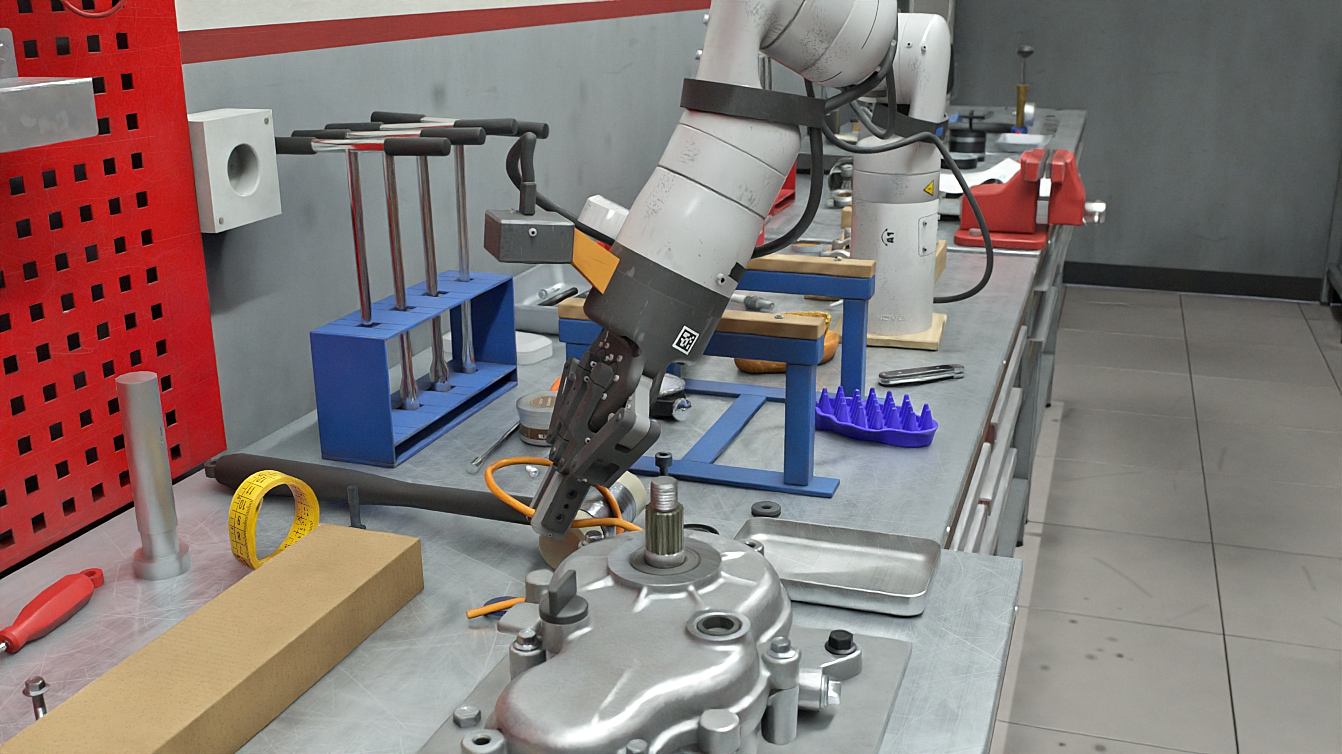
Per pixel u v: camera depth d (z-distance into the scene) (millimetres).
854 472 1028
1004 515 2687
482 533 874
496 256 691
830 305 1527
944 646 724
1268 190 4991
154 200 916
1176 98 5001
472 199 1449
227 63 1029
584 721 513
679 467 1028
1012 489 2820
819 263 1146
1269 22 4813
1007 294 1583
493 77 1468
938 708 663
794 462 984
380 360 1014
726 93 698
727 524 886
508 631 621
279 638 666
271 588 720
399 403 1133
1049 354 3799
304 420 1154
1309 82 4829
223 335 1058
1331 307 4981
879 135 1193
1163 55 4970
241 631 673
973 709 662
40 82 741
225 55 1025
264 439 1108
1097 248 5271
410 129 1112
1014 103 5207
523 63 1537
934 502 970
